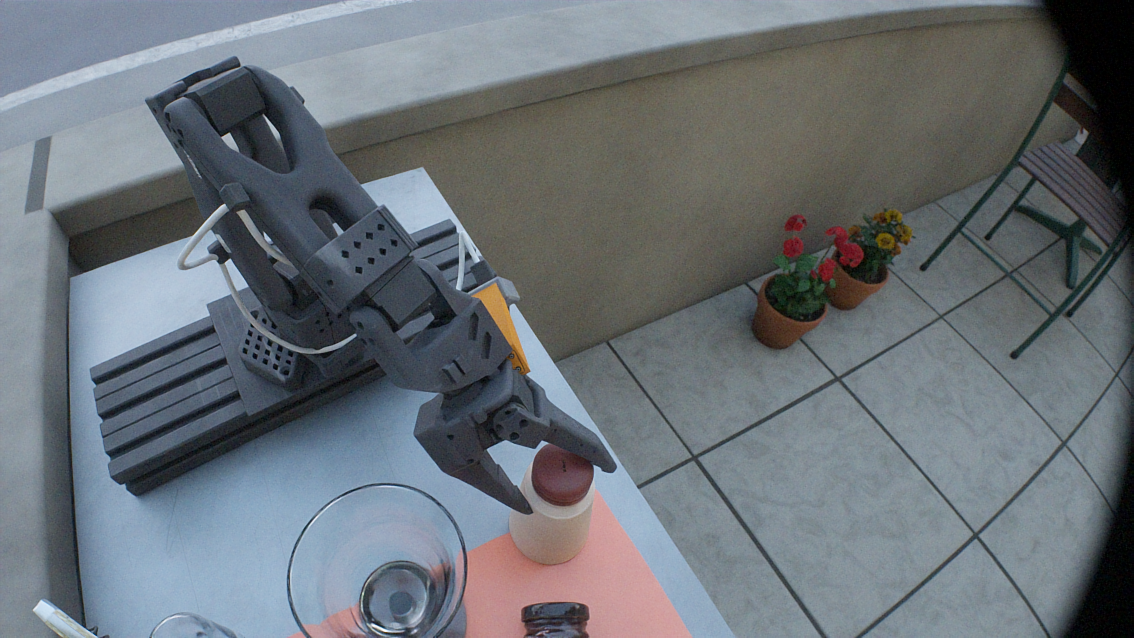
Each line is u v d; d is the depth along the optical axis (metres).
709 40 0.848
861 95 1.192
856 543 1.183
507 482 0.347
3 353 0.457
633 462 1.300
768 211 1.390
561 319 1.314
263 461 0.451
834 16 0.938
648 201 1.125
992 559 1.148
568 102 0.843
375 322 0.271
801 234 1.585
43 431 0.420
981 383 1.448
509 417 0.298
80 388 0.488
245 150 0.308
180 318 0.540
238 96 0.264
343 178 0.282
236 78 0.261
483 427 0.309
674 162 1.070
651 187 1.096
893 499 1.245
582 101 0.854
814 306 1.382
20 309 0.488
